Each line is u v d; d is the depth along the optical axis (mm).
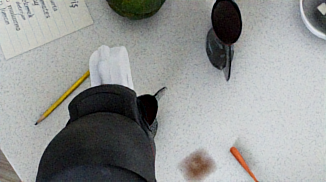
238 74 1097
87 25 1112
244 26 1117
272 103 1086
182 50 1105
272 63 1102
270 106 1084
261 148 1068
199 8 1123
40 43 1104
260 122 1078
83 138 541
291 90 1091
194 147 1067
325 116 1081
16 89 1086
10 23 1112
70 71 1094
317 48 1109
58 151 540
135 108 656
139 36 1110
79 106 652
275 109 1083
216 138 1071
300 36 1114
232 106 1083
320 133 1075
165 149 1065
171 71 1096
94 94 650
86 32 1111
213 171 1058
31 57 1099
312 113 1082
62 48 1103
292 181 1055
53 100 1082
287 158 1064
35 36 1107
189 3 1125
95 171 526
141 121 671
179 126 1074
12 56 1098
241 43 1109
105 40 1108
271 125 1077
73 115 653
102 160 526
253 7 1125
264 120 1079
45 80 1090
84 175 526
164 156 1062
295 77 1097
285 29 1117
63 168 530
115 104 650
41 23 1112
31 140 1066
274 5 1127
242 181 1054
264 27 1117
